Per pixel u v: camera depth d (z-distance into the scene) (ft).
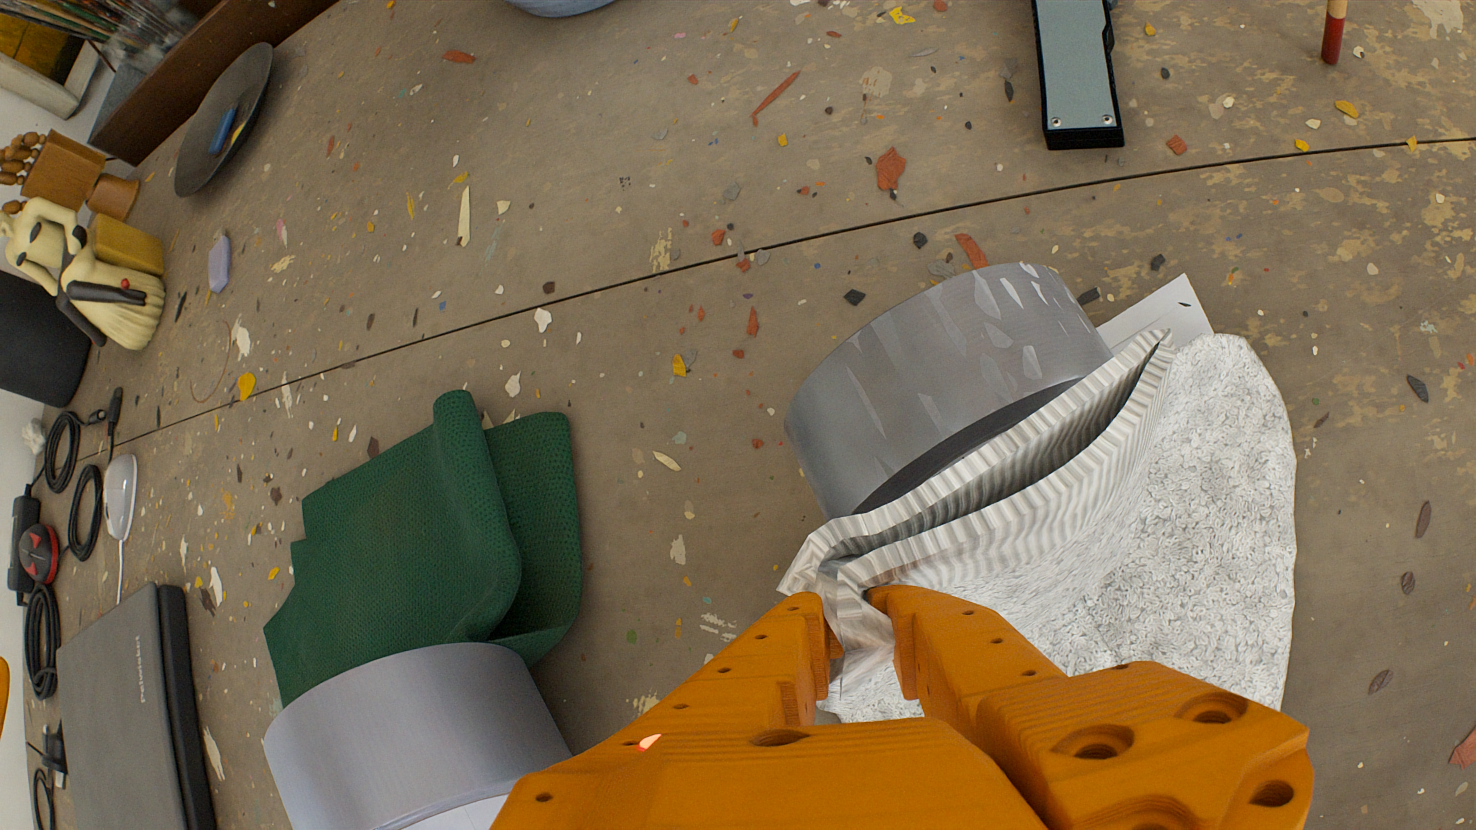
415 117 1.474
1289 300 0.749
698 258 1.085
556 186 1.236
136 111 2.207
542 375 1.154
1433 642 0.601
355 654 1.168
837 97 1.052
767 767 0.188
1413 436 0.656
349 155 1.556
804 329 0.993
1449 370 0.646
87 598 1.799
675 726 0.291
